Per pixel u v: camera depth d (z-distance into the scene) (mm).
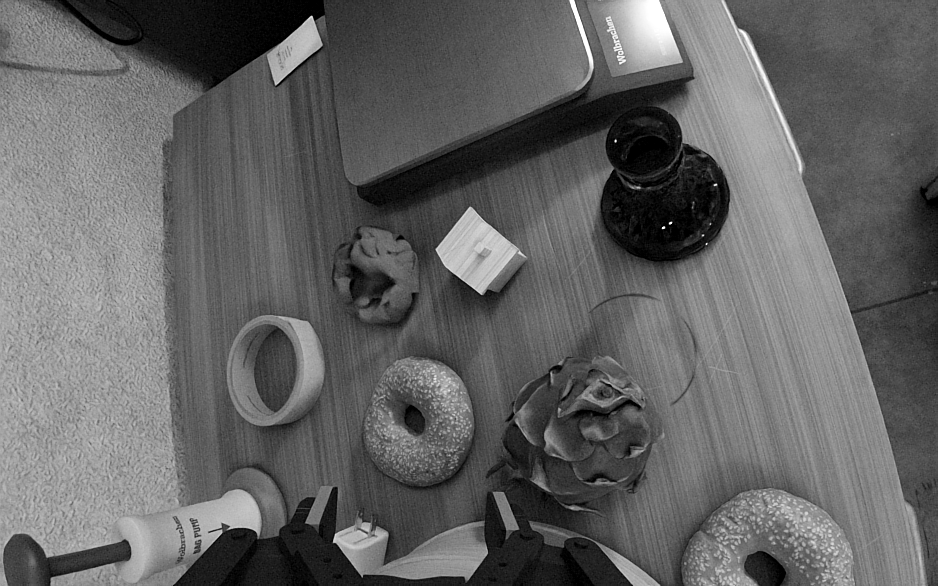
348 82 392
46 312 431
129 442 468
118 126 549
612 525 302
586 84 308
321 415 410
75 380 439
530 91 321
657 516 292
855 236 966
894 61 970
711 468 284
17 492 365
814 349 271
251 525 395
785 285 282
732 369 288
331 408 407
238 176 501
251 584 155
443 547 289
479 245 315
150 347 519
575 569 162
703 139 314
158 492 479
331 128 455
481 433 348
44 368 416
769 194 293
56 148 476
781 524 242
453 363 366
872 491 246
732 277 295
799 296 278
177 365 542
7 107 435
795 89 1055
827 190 1001
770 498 252
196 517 361
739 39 313
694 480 287
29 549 253
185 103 650
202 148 536
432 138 348
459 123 341
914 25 957
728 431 283
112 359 477
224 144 520
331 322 420
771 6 1099
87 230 488
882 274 935
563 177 351
